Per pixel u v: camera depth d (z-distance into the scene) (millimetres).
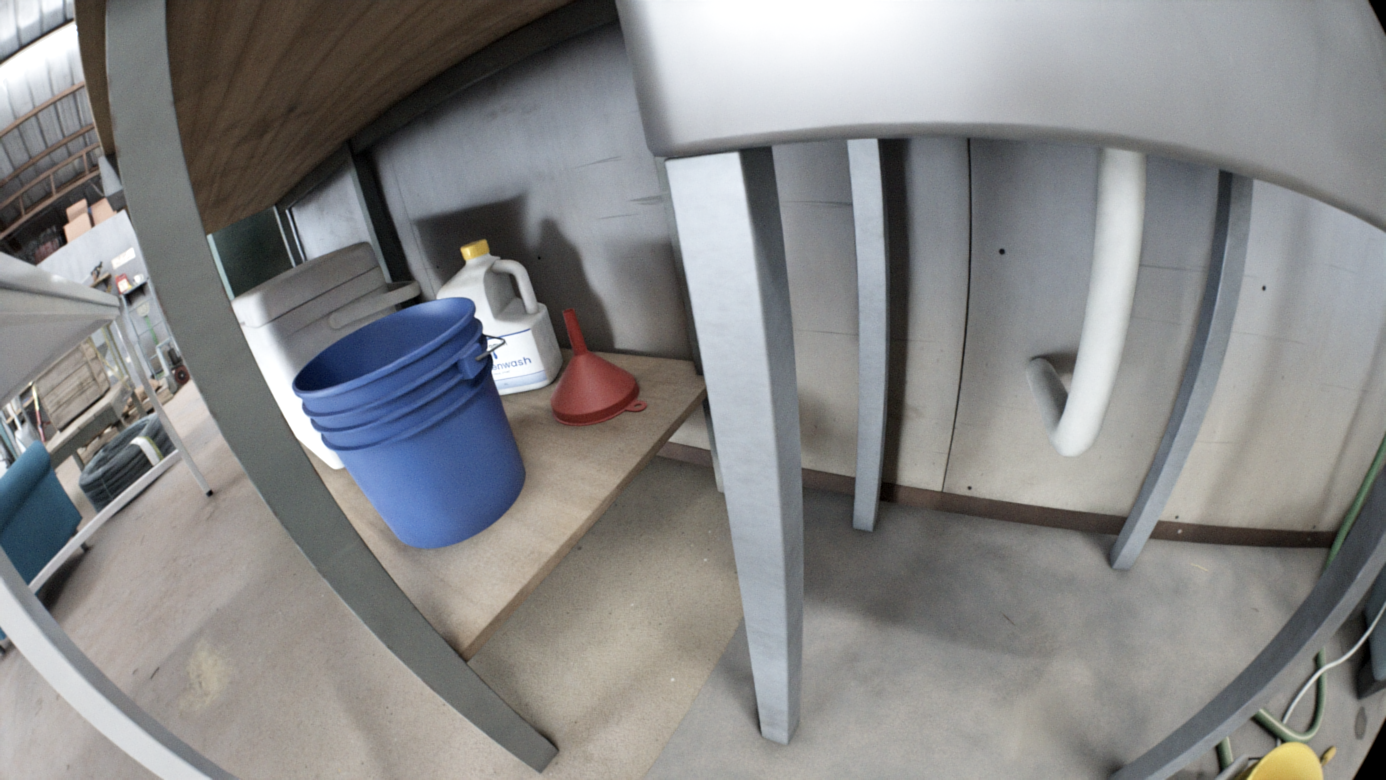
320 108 616
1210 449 396
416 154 958
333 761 458
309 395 399
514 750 429
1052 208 431
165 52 125
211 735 440
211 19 192
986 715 410
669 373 799
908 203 531
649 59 155
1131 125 83
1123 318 248
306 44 351
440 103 840
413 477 466
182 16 159
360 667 625
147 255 154
